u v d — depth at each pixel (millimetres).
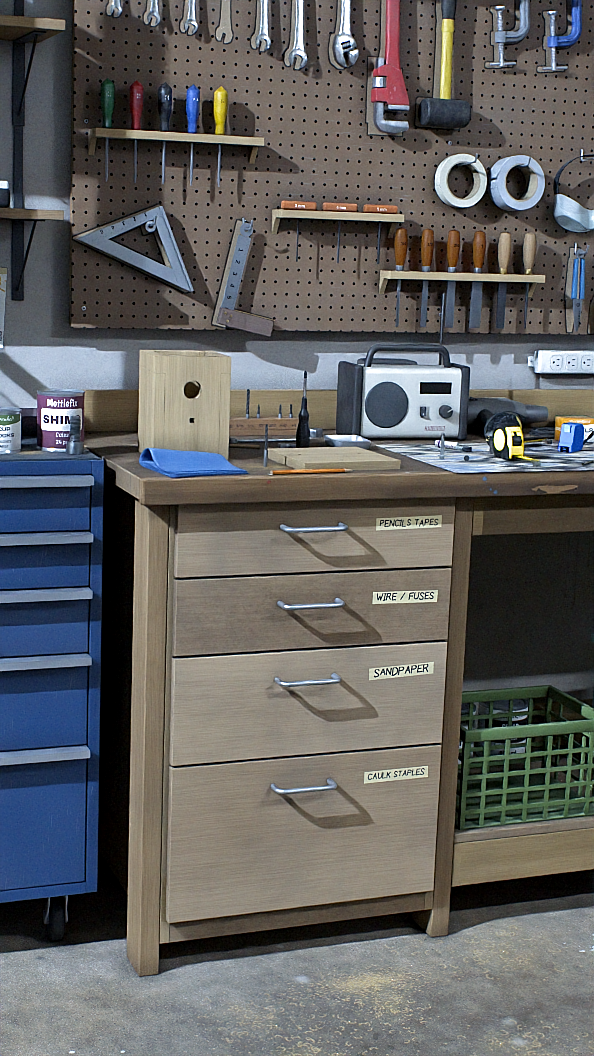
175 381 2850
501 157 3458
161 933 2879
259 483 2733
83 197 3153
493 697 3338
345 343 3458
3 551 2758
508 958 3011
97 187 3159
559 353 3616
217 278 3281
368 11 3291
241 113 3235
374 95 3293
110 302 3211
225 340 3360
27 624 2797
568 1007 2827
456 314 3489
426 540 2902
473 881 3097
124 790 3085
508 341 3598
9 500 2745
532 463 3011
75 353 3252
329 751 2911
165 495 2677
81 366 3261
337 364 3460
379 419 3253
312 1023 2736
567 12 3450
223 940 3042
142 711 2799
